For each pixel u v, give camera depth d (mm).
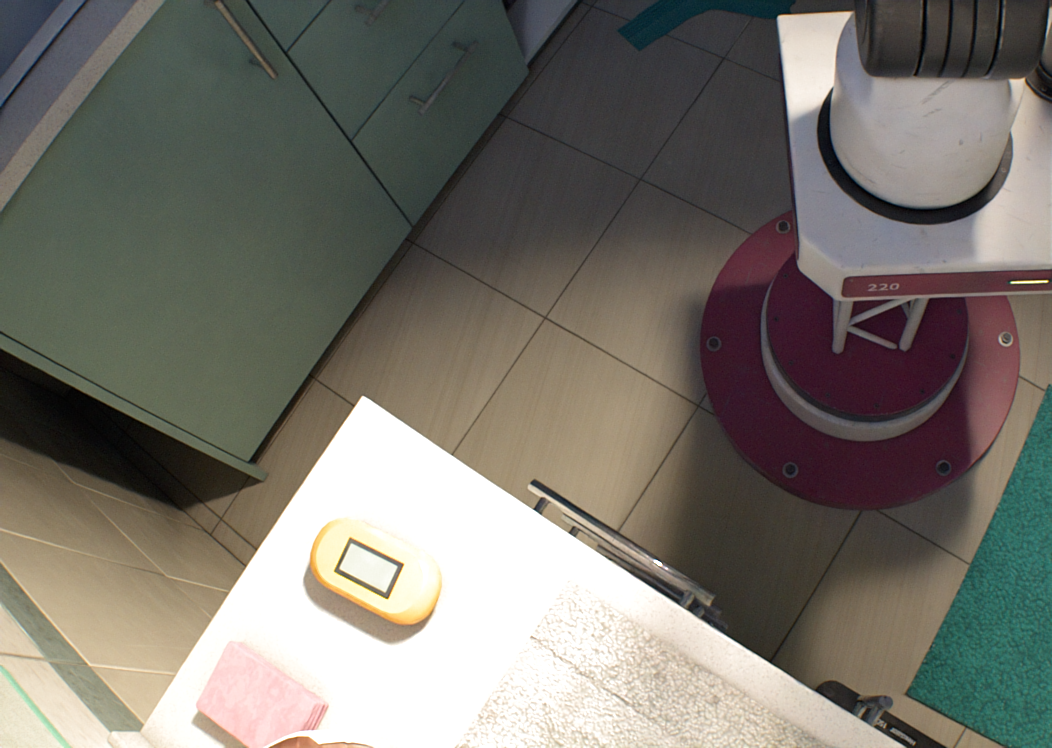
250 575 748
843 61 814
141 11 982
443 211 1843
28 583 870
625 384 1634
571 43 1917
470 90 1670
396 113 1527
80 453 1568
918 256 867
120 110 1057
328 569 703
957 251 859
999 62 672
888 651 1379
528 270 1754
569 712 650
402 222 1704
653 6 1900
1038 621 1327
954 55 675
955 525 1419
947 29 655
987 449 1446
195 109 1161
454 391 1705
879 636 1391
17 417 1461
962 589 1376
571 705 651
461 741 659
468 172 1862
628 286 1695
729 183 1719
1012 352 1442
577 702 651
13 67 979
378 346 1774
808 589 1444
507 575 700
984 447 1404
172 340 1340
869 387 1370
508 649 680
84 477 1437
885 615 1400
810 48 974
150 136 1119
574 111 1854
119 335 1241
